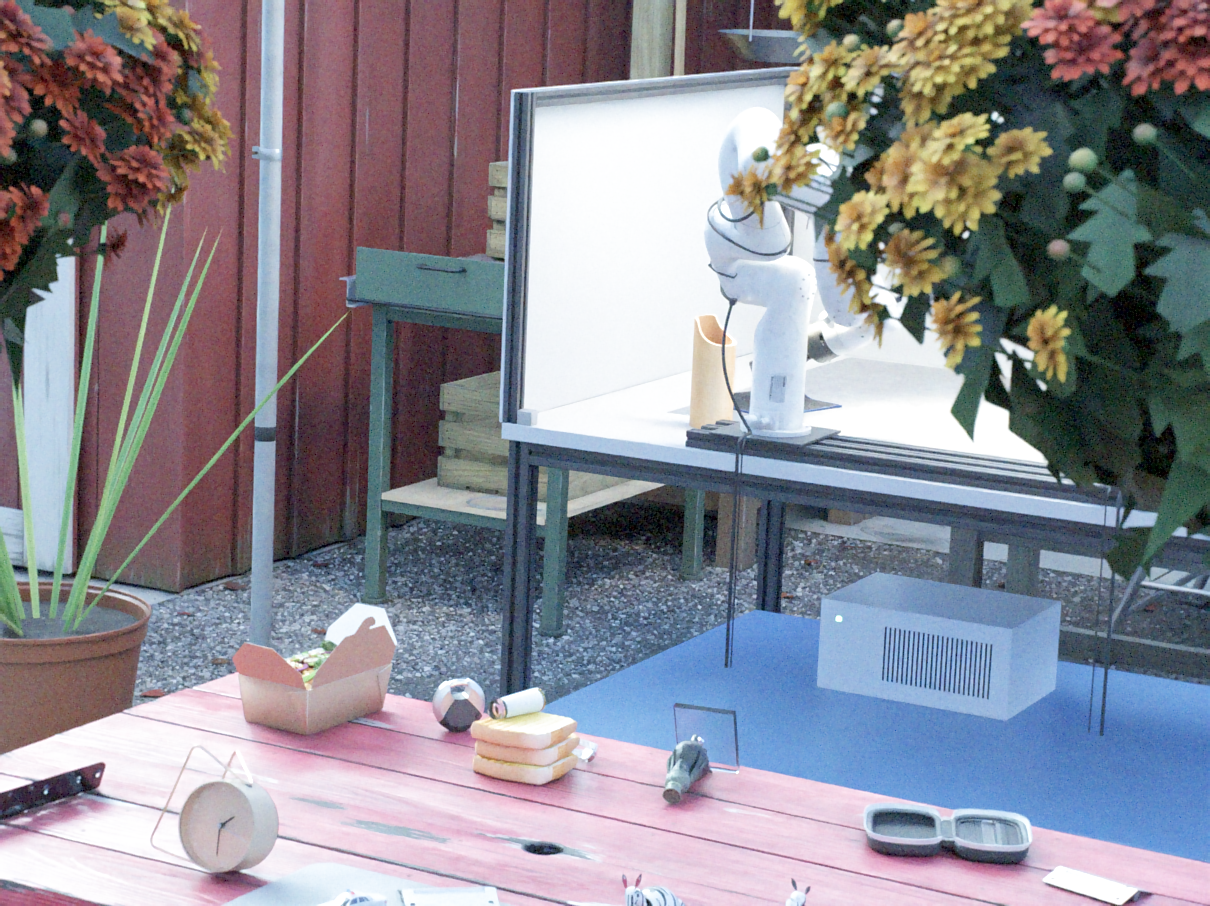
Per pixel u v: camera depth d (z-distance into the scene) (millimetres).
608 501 7357
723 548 7889
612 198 5688
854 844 3444
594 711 5660
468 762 3693
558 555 7077
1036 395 1336
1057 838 3503
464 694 3825
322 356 7788
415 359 8197
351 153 7785
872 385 5997
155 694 6457
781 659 6104
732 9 9634
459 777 3630
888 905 3245
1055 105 1278
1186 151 1259
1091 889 3308
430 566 7798
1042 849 3461
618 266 5747
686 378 5988
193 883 3218
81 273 7335
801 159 1453
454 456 7387
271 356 5768
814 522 8521
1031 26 1344
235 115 7313
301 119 7544
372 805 3509
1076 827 5092
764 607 6517
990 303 1352
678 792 3551
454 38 8155
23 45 1628
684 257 6000
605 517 8459
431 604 7379
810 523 8505
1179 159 1263
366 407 8008
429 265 6992
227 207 7332
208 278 7300
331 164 7709
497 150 8430
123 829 3387
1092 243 1261
